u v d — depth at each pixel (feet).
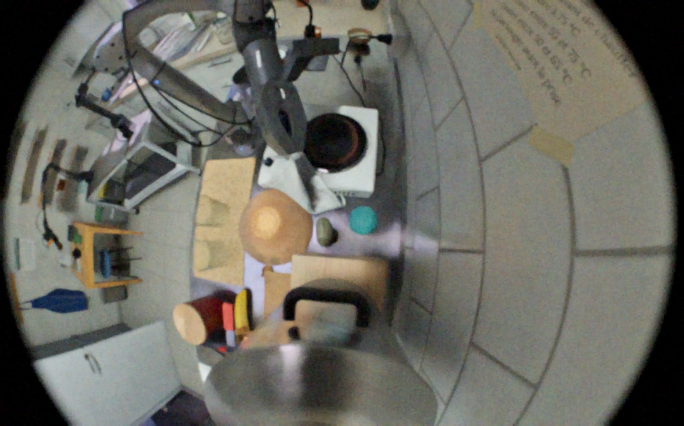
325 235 1.201
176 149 3.997
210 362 1.400
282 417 0.262
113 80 1.892
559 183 0.234
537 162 0.298
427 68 0.894
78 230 2.038
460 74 0.578
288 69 0.709
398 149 1.497
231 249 1.525
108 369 1.287
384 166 1.584
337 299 0.453
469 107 0.572
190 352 4.073
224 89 2.977
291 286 1.157
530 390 0.174
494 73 0.378
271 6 0.472
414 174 1.257
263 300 1.491
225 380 0.298
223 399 0.284
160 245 4.452
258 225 1.319
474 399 0.340
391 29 1.150
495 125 0.445
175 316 1.077
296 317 0.505
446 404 0.464
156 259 4.400
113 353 1.708
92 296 2.705
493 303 0.432
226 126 1.187
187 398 3.772
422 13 0.745
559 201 0.238
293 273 1.167
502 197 0.447
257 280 1.510
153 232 4.496
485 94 0.458
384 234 1.554
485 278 0.495
